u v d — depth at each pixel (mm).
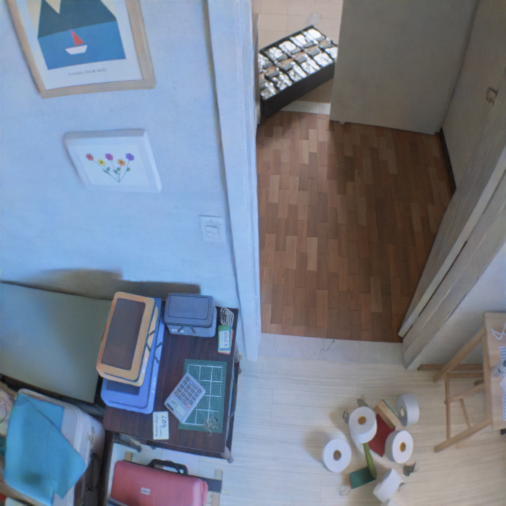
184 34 750
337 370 2161
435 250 2181
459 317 1562
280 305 2349
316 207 2651
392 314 2293
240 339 2008
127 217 1281
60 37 725
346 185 2728
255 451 1981
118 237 1384
